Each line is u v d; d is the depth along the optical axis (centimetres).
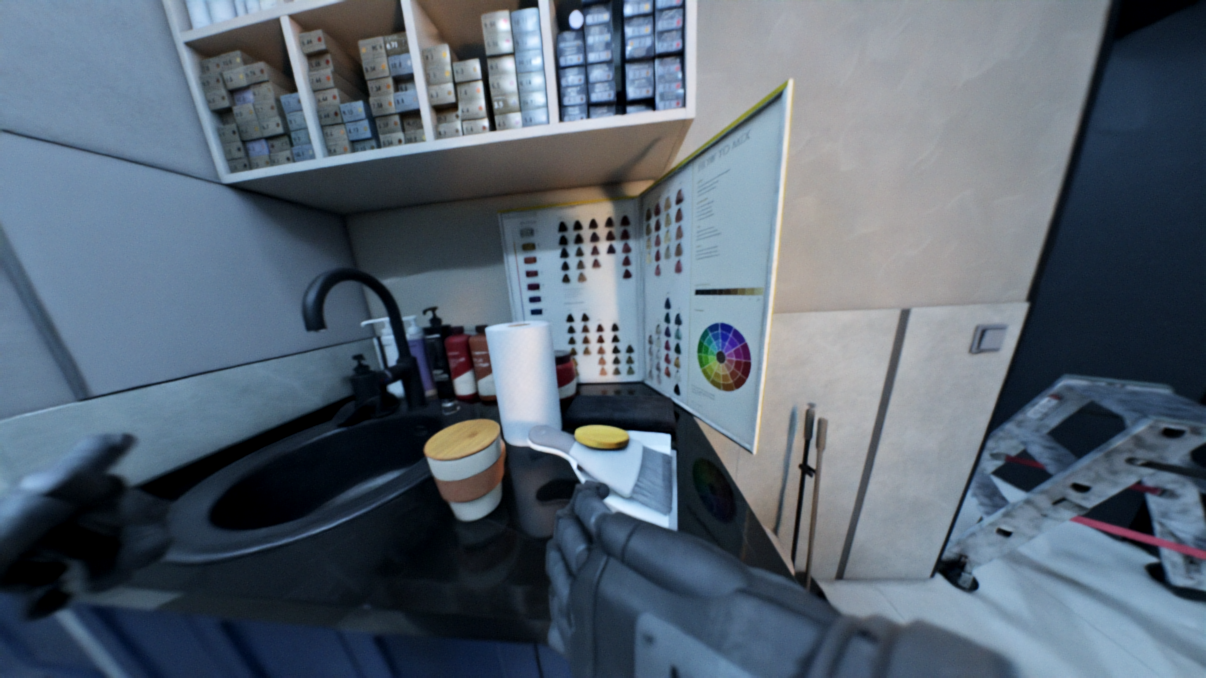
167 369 44.6
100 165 38.3
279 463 51.9
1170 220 86.8
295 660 33.1
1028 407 97.2
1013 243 65.9
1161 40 84.2
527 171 59.2
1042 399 94.2
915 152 62.7
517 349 44.8
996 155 61.3
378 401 66.6
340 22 46.0
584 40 45.8
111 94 39.6
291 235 64.0
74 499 9.5
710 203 44.3
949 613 85.7
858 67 59.2
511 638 23.9
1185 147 82.5
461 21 48.0
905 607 88.6
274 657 33.3
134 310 41.4
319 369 69.3
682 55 42.4
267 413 58.2
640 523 9.8
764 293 37.3
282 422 60.9
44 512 8.8
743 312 41.2
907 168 63.7
